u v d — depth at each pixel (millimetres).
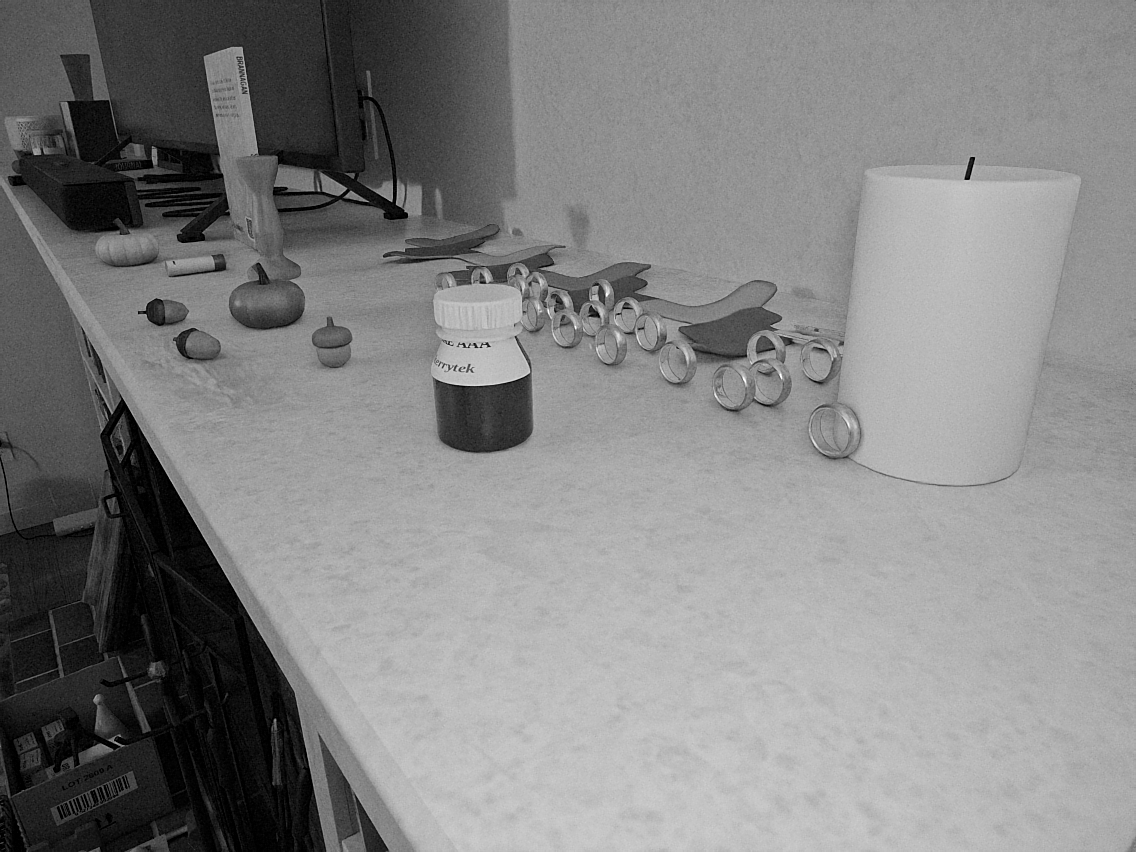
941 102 456
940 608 220
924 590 228
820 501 280
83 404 3048
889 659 201
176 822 1530
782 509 275
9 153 2679
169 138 1369
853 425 300
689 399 378
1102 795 159
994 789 162
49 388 2961
